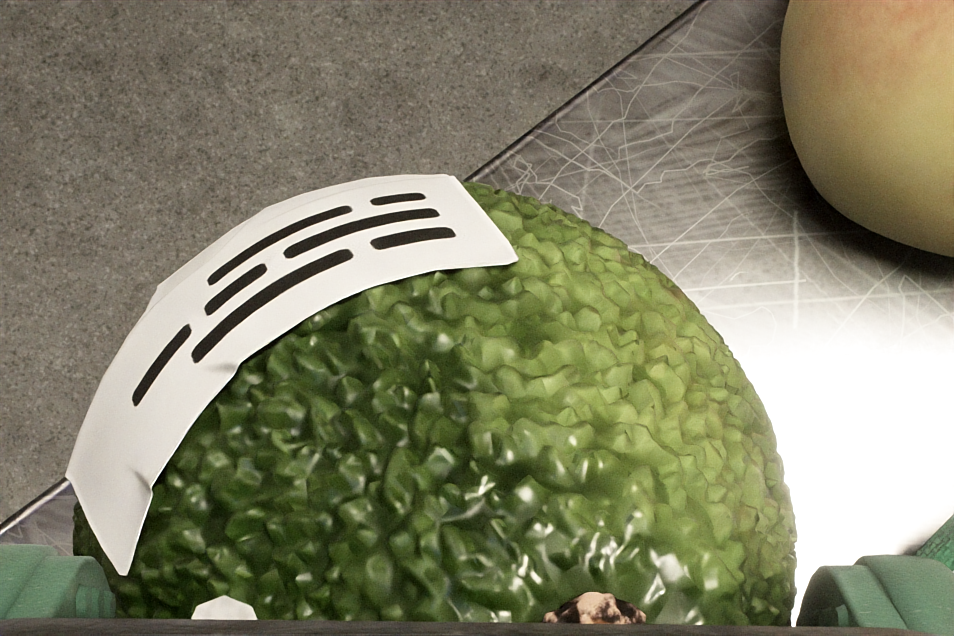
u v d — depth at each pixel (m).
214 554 0.138
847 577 0.134
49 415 1.214
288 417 0.136
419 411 0.129
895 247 0.317
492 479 0.122
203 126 1.255
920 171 0.268
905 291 0.316
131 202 1.242
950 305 0.316
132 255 1.236
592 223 0.314
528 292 0.141
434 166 1.261
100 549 0.154
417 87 1.270
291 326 0.141
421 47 1.275
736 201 0.317
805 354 0.313
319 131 1.260
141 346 0.155
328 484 0.130
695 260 0.314
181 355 0.148
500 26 1.281
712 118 0.319
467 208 0.152
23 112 1.248
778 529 0.141
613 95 0.318
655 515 0.121
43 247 1.233
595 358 0.136
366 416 0.133
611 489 0.122
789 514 0.147
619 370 0.134
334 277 0.144
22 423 1.212
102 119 1.251
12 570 0.132
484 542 0.120
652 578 0.119
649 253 0.314
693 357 0.144
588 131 0.317
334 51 1.270
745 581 0.124
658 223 0.315
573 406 0.129
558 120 0.317
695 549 0.122
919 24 0.257
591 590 0.119
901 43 0.260
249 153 1.254
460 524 0.121
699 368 0.146
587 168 0.316
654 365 0.139
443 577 0.120
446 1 1.282
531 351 0.135
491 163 0.315
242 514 0.135
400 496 0.125
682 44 0.321
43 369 1.219
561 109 0.318
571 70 1.280
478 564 0.119
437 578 0.120
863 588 0.132
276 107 1.261
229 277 0.151
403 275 0.142
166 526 0.144
